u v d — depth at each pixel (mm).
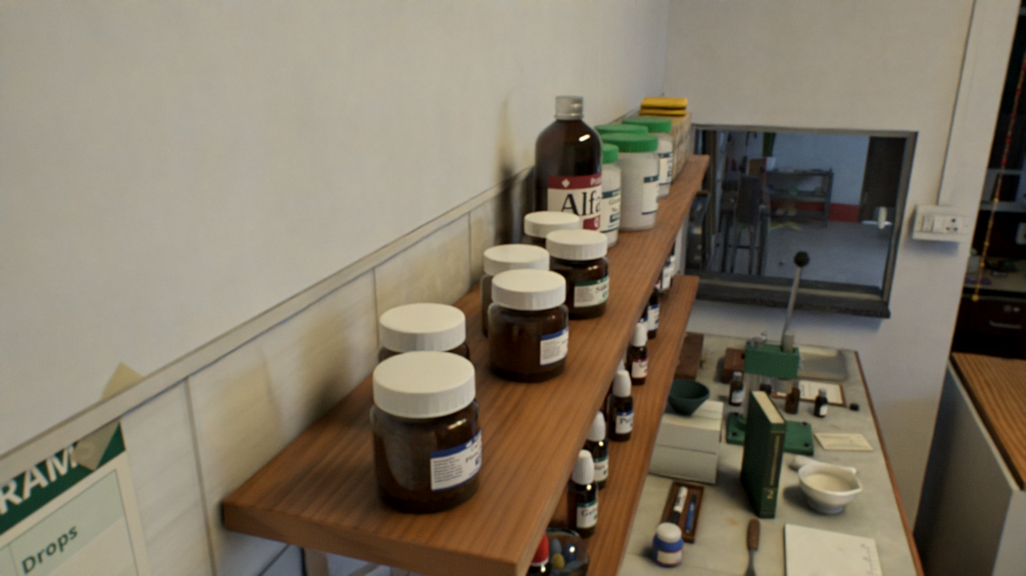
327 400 512
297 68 441
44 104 287
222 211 391
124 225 330
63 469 311
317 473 435
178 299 366
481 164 757
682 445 1502
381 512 400
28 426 294
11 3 271
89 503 326
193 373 382
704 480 1511
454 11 653
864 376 2002
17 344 286
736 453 1627
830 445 1653
